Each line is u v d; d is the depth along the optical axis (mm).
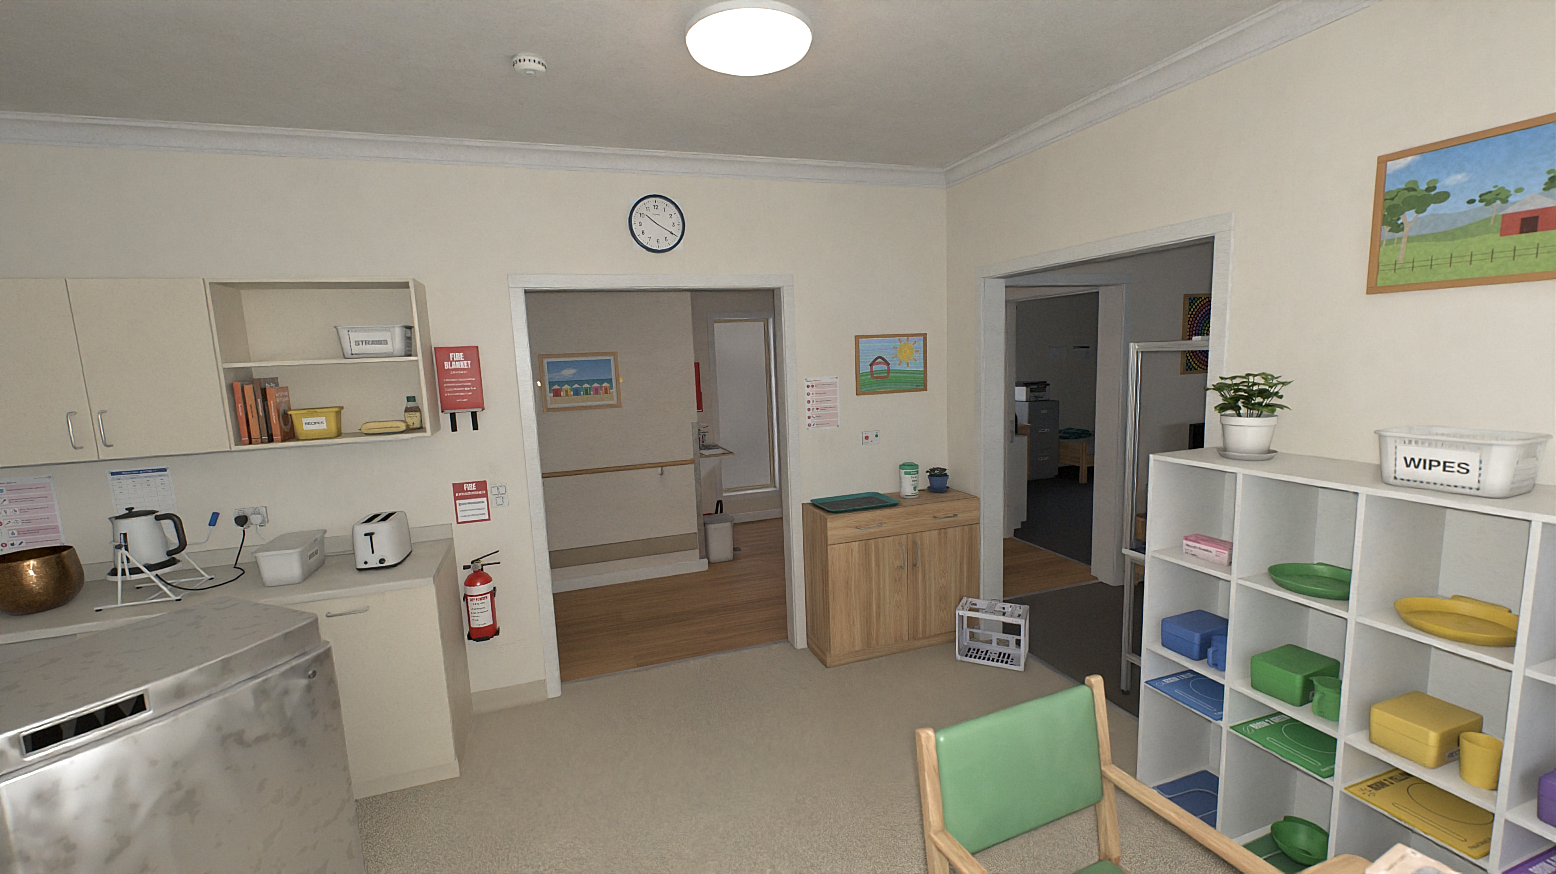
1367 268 1902
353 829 2084
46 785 1442
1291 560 2050
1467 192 1676
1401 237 1811
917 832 2336
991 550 3762
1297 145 2047
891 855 2235
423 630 2591
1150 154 2532
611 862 2255
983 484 3697
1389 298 1858
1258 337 2208
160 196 2634
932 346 3886
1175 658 2198
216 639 1859
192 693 1687
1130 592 3101
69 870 1477
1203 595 2373
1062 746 1553
